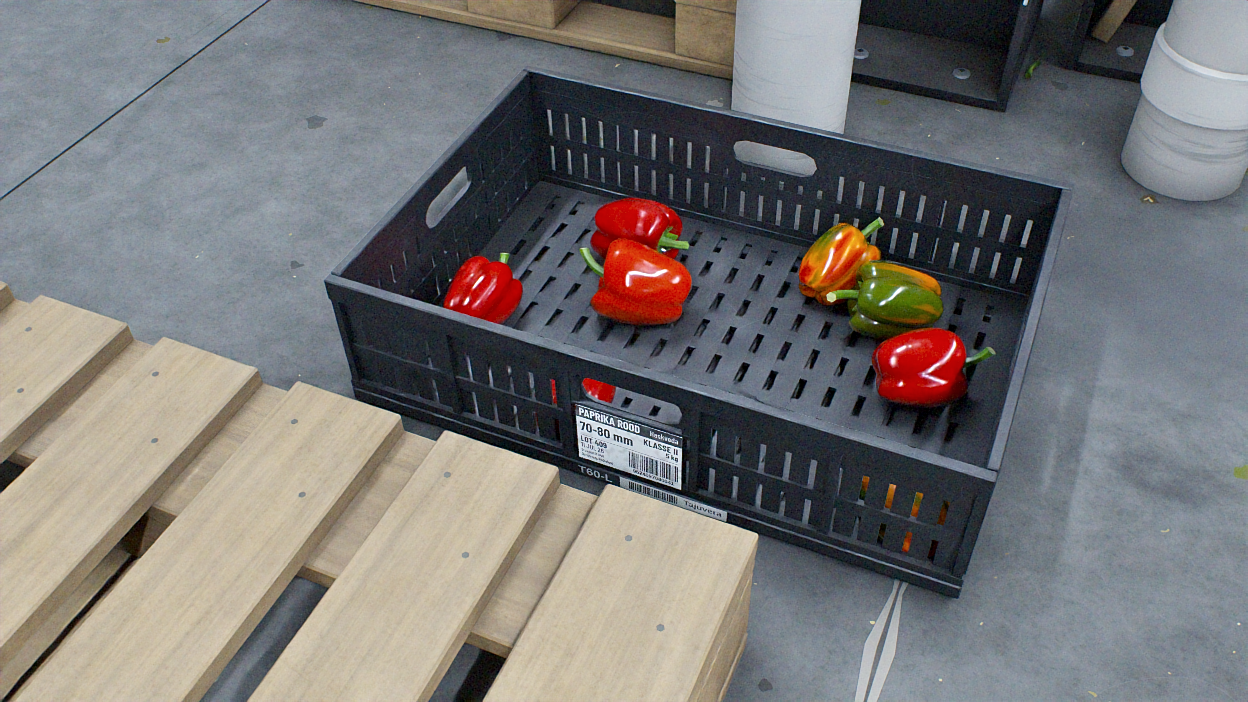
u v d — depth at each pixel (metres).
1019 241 1.155
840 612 0.953
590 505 0.878
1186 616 0.943
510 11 1.629
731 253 1.270
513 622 0.805
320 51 1.635
